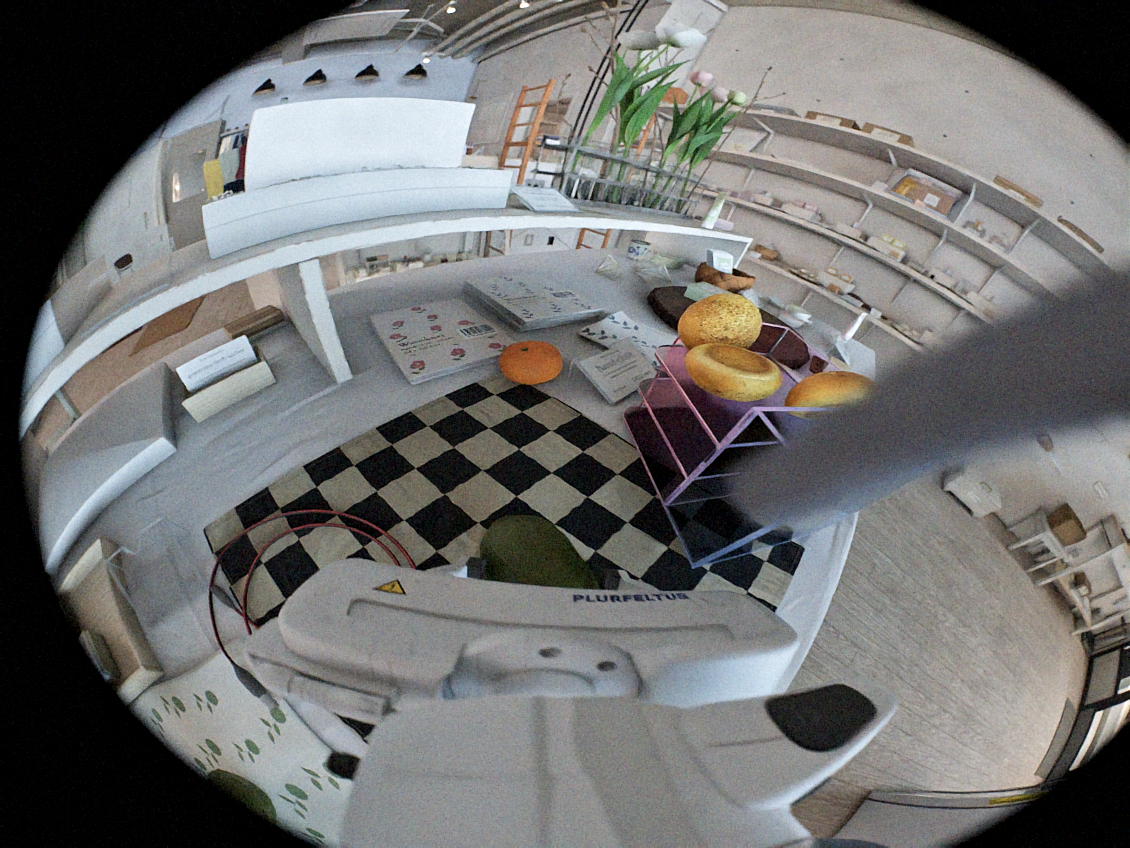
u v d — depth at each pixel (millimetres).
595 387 397
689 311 264
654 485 306
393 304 436
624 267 821
